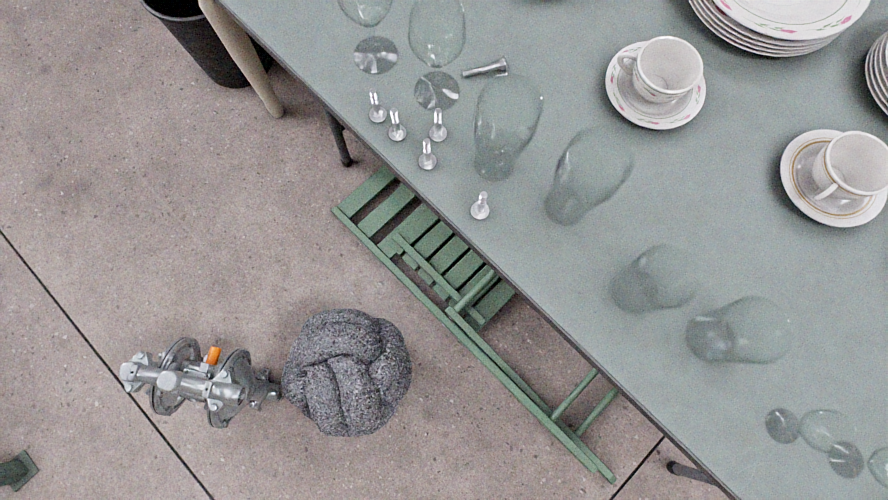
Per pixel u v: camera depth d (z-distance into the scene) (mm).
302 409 1205
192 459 1301
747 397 634
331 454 1305
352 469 1296
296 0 787
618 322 658
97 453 1304
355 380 1094
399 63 758
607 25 776
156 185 1497
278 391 1286
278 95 1576
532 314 1399
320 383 1099
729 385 638
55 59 1608
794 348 650
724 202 701
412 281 1423
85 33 1633
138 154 1523
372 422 1110
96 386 1348
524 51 764
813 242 687
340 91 746
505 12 782
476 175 711
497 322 1394
